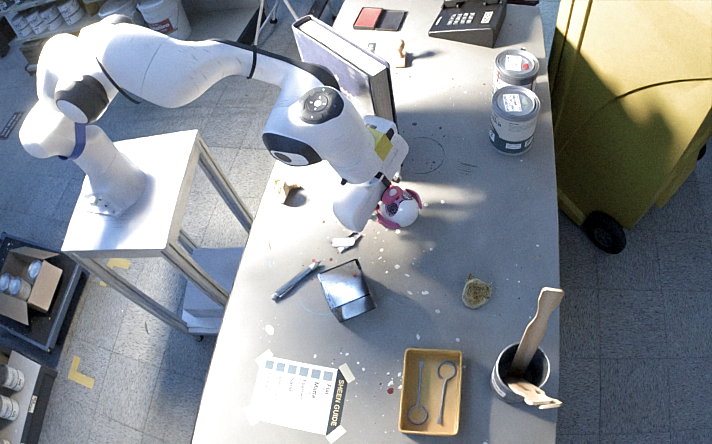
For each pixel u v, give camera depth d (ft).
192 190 7.074
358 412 2.358
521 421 2.282
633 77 4.053
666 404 4.780
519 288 2.753
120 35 1.848
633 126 4.495
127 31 1.874
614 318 5.526
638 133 4.487
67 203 7.069
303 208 3.170
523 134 3.158
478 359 2.512
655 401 4.824
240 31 8.994
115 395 5.053
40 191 7.293
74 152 2.772
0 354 4.741
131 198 3.443
